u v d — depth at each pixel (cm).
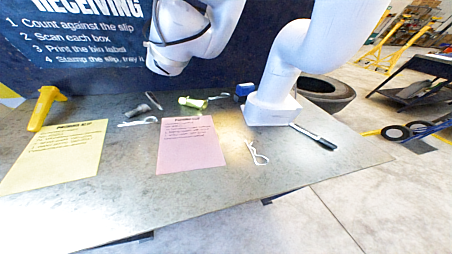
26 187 24.4
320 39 17.5
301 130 40.5
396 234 99.9
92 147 31.7
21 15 29.6
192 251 85.3
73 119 38.2
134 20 34.8
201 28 22.2
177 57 25.9
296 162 32.8
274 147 35.9
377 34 745.6
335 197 117.0
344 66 422.3
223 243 89.2
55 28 32.4
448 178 139.9
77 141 32.6
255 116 40.5
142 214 22.8
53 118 38.0
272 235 94.2
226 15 21.9
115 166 28.7
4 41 32.1
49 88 39.7
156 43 22.9
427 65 197.8
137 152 31.7
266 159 32.6
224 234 92.7
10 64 35.7
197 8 23.1
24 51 34.3
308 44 18.8
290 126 42.9
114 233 20.7
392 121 211.5
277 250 88.5
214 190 26.5
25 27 31.1
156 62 27.4
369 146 38.7
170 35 21.4
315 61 20.2
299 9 42.2
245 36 44.6
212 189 26.6
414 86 218.0
